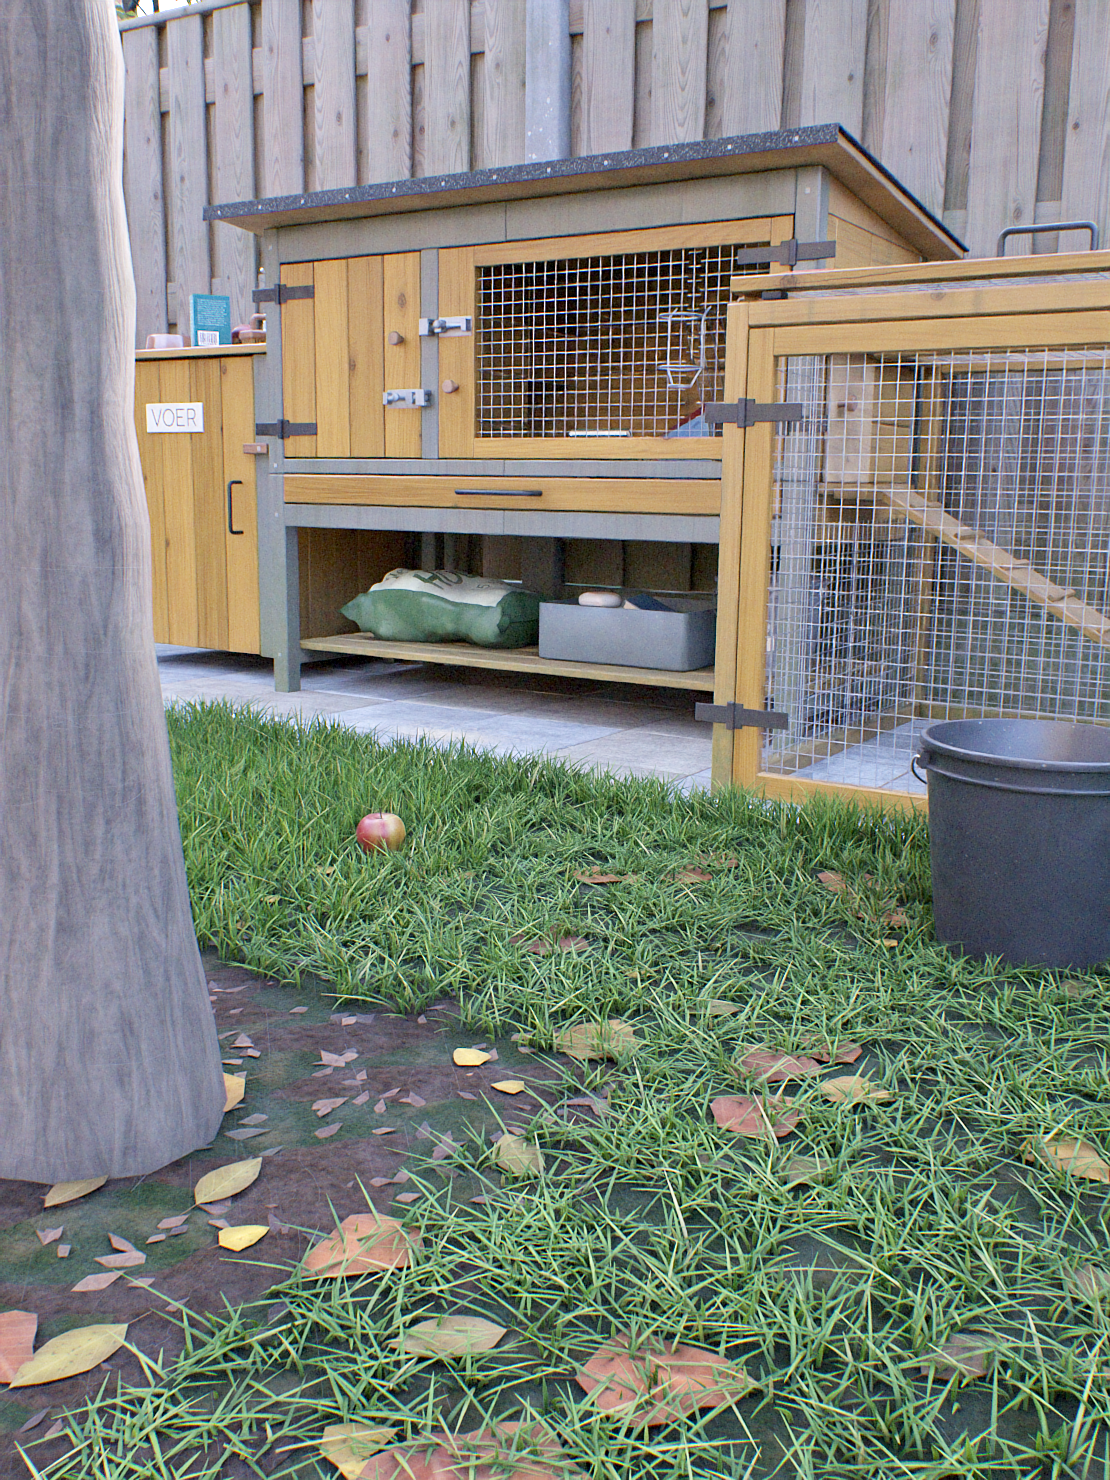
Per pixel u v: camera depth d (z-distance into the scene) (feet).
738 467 6.710
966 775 4.586
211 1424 2.351
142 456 11.294
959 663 9.793
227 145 12.786
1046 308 5.839
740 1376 2.461
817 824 6.219
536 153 10.932
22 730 3.089
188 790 6.537
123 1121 3.186
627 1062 3.836
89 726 3.097
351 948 4.653
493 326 9.684
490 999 4.321
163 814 3.259
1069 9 8.875
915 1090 3.636
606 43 10.558
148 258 13.555
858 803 6.625
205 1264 2.844
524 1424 2.366
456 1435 2.332
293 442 9.901
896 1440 2.331
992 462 9.448
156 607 11.467
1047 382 8.846
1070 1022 4.203
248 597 10.870
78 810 3.110
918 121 9.386
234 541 10.865
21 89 2.874
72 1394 2.438
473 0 11.259
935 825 4.806
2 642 3.147
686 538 8.303
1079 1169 3.276
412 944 4.669
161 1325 2.635
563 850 5.898
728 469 6.740
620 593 11.220
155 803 3.236
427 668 11.722
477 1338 2.597
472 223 8.804
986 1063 3.793
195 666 11.624
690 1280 2.818
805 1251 2.930
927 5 9.245
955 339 6.062
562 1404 2.404
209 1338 2.578
